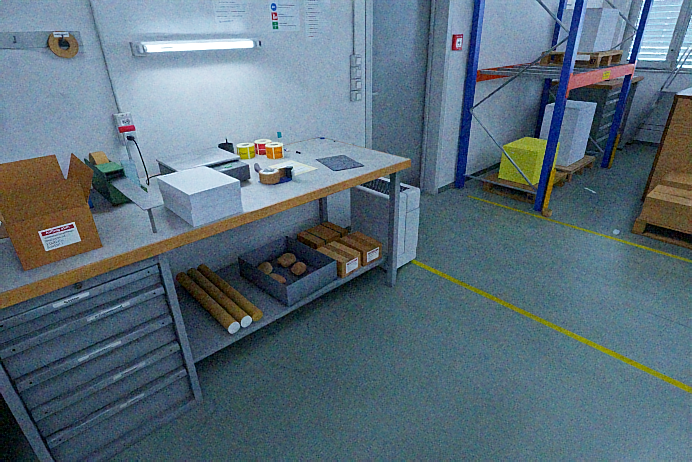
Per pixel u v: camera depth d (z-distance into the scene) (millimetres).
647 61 5428
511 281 2657
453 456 1576
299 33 2447
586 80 3415
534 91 4868
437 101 3662
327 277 2269
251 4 2190
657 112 5379
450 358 2047
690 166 3470
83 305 1364
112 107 1895
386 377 1943
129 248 1378
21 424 1319
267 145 2300
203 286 2216
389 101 3424
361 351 2104
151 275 1496
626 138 5305
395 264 2565
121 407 1551
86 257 1327
